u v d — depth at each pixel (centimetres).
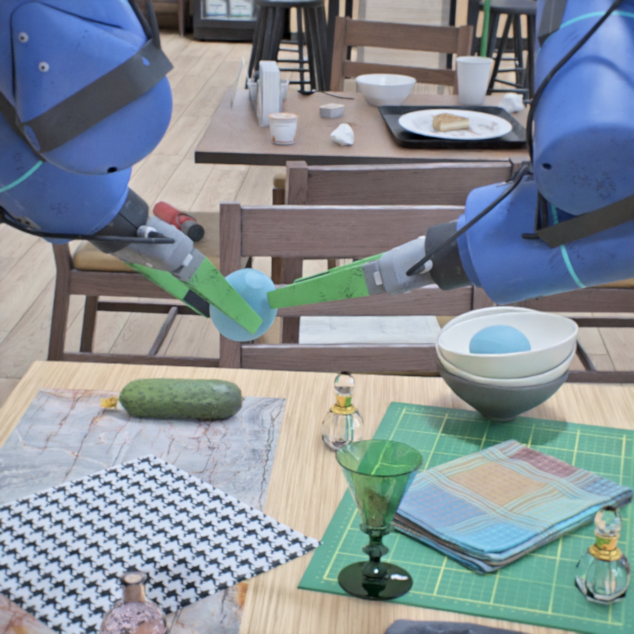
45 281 448.5
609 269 106.6
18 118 90.8
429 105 351.4
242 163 296.6
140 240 107.7
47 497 141.1
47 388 168.6
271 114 305.4
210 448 153.1
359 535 134.6
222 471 147.7
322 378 173.7
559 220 106.0
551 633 119.8
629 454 154.0
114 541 132.7
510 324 166.7
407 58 553.9
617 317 366.7
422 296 217.1
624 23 101.5
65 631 118.0
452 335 164.4
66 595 123.4
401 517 134.8
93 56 87.1
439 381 173.7
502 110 337.6
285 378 173.5
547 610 122.7
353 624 120.1
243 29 951.2
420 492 140.5
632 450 155.1
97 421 159.5
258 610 121.9
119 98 88.7
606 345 404.0
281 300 117.8
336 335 272.0
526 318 166.1
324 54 692.3
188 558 129.8
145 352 389.7
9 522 135.9
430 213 214.4
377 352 218.4
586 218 102.8
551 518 135.4
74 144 90.2
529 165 113.4
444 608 122.5
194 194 560.7
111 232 111.0
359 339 270.2
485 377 154.8
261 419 161.0
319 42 692.3
